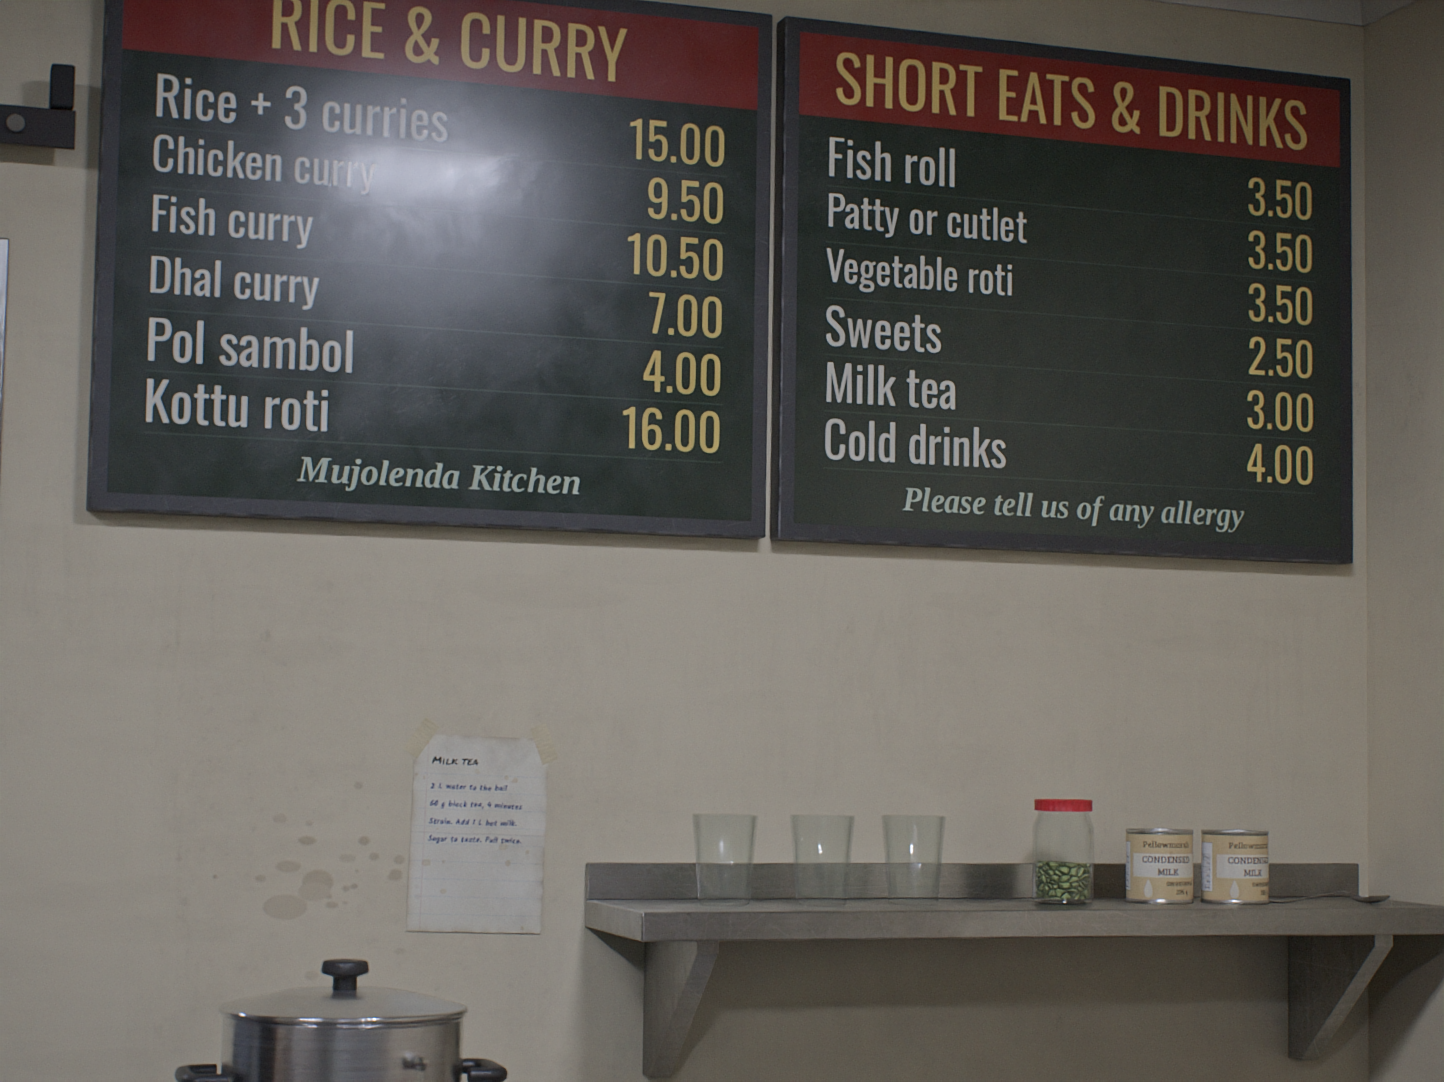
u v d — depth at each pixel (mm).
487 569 2792
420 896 2742
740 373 2866
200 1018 2663
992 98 2987
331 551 2740
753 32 2899
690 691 2854
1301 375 3091
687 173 2863
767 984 2859
